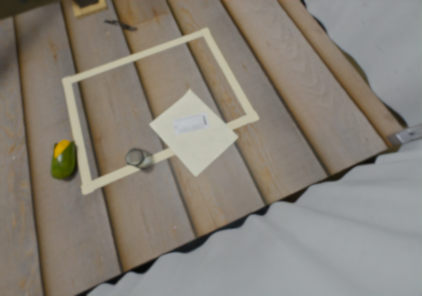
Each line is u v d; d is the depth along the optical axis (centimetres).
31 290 46.3
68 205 52.3
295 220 32.9
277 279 20.1
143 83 63.7
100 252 48.4
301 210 35.2
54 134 59.1
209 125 57.9
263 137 56.2
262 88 61.4
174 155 55.5
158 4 74.9
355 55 62.7
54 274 47.2
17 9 201.2
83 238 49.5
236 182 52.5
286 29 68.5
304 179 52.0
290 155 54.2
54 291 46.1
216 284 22.9
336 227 23.3
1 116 61.8
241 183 52.3
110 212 51.3
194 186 52.6
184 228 49.3
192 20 71.6
